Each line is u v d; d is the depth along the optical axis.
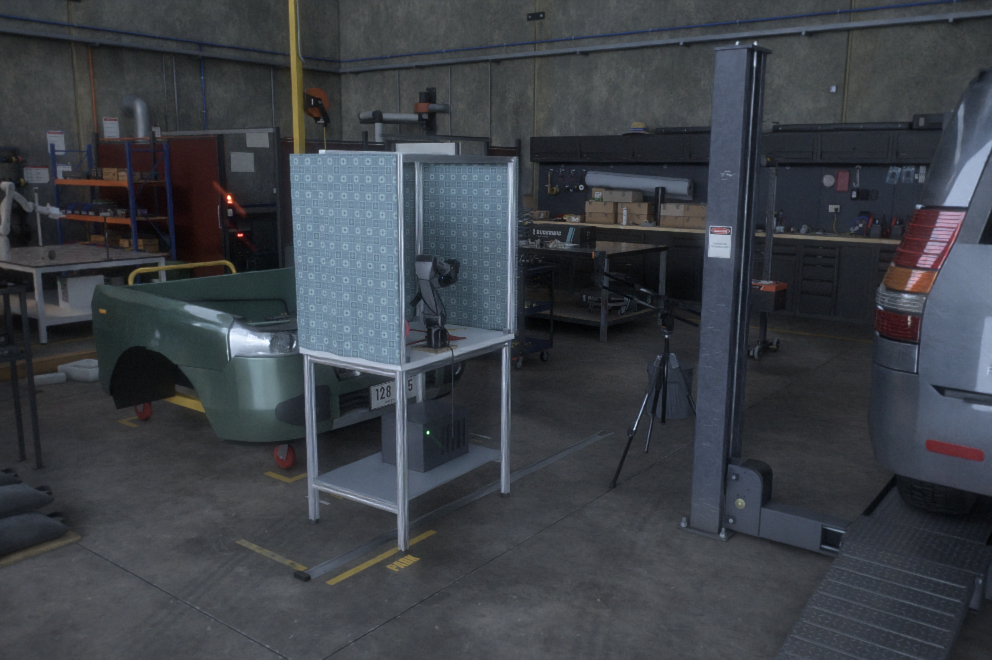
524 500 4.260
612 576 3.476
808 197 9.916
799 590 3.373
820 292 9.435
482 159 3.791
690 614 3.185
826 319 9.435
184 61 12.072
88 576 3.441
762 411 5.854
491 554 3.664
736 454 3.979
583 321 8.250
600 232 11.040
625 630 3.071
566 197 11.948
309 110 7.930
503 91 12.379
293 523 3.965
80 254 8.657
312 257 3.654
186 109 12.186
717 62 3.535
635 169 11.229
